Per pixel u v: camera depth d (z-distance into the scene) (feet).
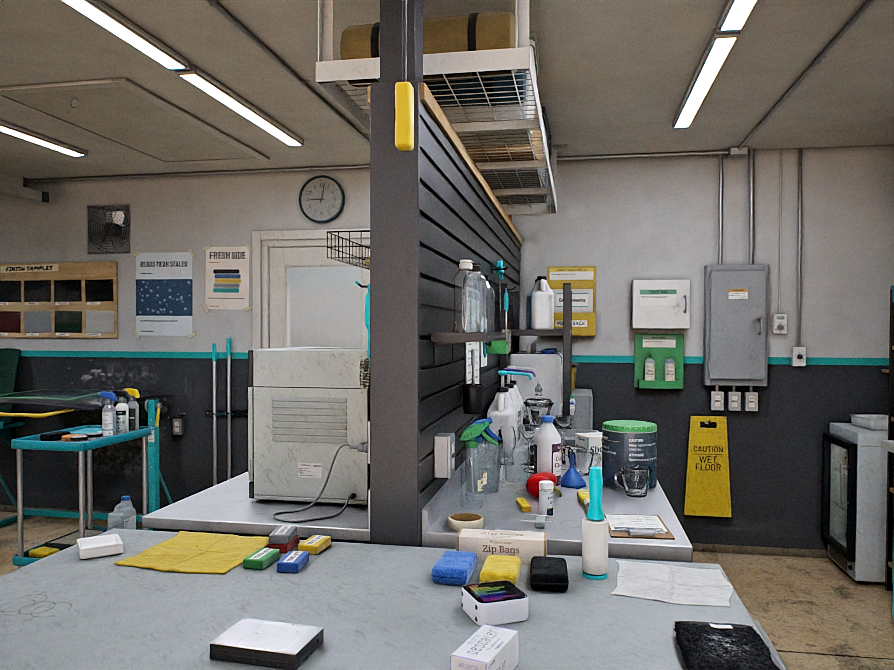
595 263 15.014
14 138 13.592
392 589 4.656
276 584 4.739
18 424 17.390
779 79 10.307
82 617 4.178
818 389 14.267
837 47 9.124
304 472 6.582
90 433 11.258
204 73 10.049
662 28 8.583
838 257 14.151
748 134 13.219
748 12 7.884
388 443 5.657
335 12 8.177
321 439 6.543
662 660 3.657
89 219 17.212
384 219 5.627
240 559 5.190
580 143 13.914
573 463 7.462
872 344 14.069
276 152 14.679
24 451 17.618
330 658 3.673
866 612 11.540
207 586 4.696
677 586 4.711
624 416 14.968
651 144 13.967
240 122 12.547
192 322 16.721
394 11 5.673
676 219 14.699
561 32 8.714
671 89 10.765
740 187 14.460
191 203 16.667
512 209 14.315
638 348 14.863
